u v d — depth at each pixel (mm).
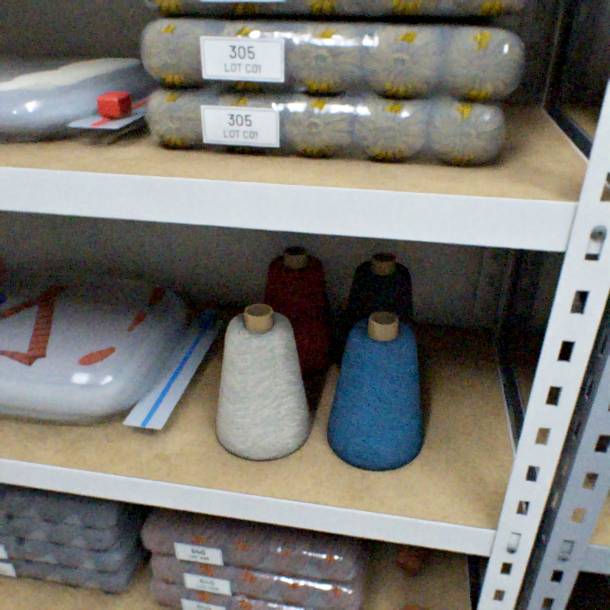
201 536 881
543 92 793
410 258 988
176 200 515
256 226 514
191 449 755
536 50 803
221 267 1063
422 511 670
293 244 1014
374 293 816
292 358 708
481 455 749
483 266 966
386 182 496
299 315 847
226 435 740
